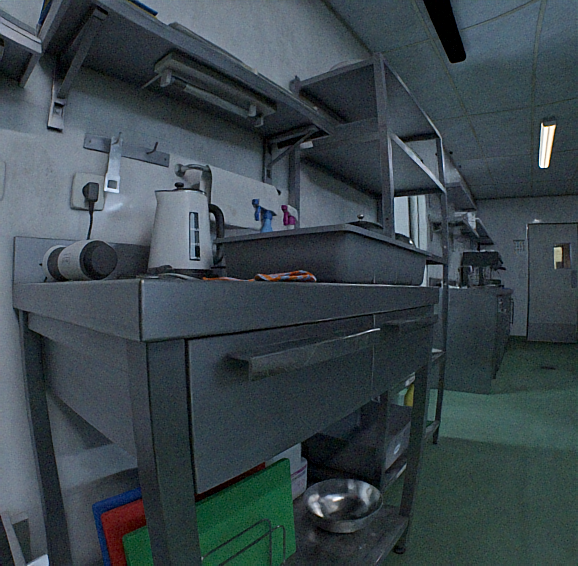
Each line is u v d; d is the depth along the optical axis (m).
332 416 0.519
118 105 0.794
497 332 2.691
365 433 1.729
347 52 1.809
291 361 0.377
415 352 0.837
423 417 0.951
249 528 0.662
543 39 1.729
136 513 0.574
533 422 1.963
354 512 1.010
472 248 5.168
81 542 0.715
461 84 2.323
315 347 0.413
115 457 0.816
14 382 0.625
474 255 4.144
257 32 1.197
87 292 0.328
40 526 0.644
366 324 0.602
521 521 1.050
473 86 2.320
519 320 5.379
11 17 0.475
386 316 0.674
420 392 0.959
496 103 2.511
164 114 0.912
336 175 1.663
